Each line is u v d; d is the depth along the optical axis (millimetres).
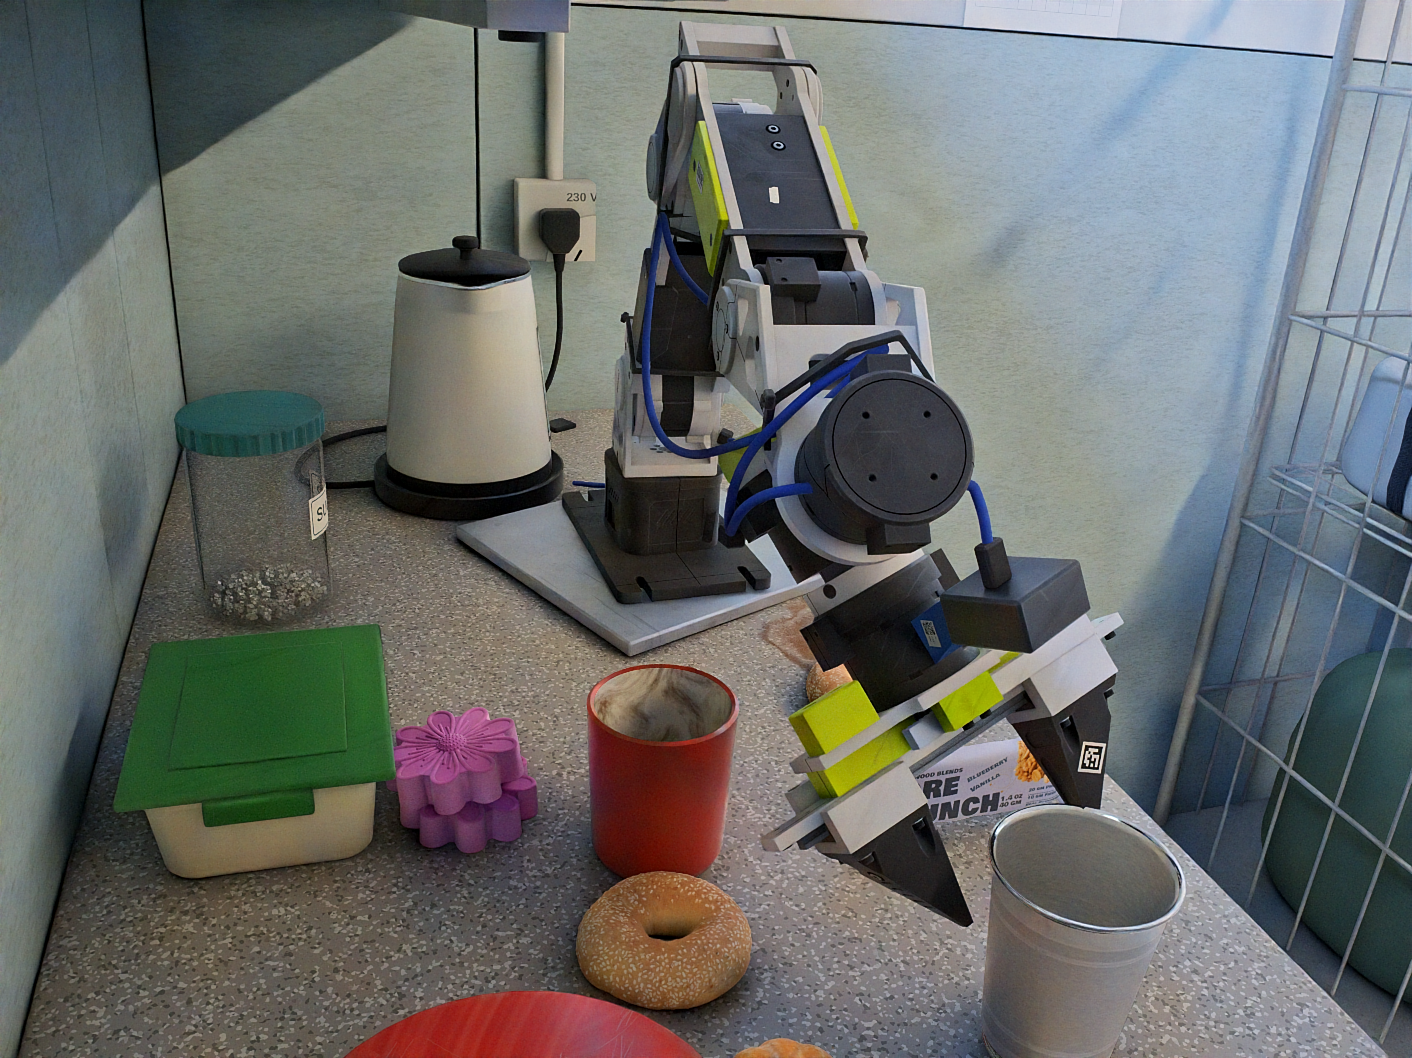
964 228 1455
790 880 652
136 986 553
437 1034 428
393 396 1079
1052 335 1554
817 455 451
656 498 958
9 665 562
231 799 588
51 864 606
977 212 1452
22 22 660
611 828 634
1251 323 1643
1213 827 1930
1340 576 1537
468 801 669
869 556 491
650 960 555
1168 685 1879
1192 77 1464
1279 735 2010
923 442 453
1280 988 592
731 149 622
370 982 566
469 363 1036
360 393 1317
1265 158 1543
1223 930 630
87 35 846
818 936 612
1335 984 1585
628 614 901
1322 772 1663
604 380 1396
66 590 687
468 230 1282
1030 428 1602
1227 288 1608
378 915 608
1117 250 1532
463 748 671
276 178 1204
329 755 623
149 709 651
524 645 874
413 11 715
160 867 630
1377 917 1570
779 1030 553
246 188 1199
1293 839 1709
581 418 1358
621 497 966
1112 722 1874
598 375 1392
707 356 883
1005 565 471
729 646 890
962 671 514
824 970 590
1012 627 456
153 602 902
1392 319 1718
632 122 1287
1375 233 1646
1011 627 457
